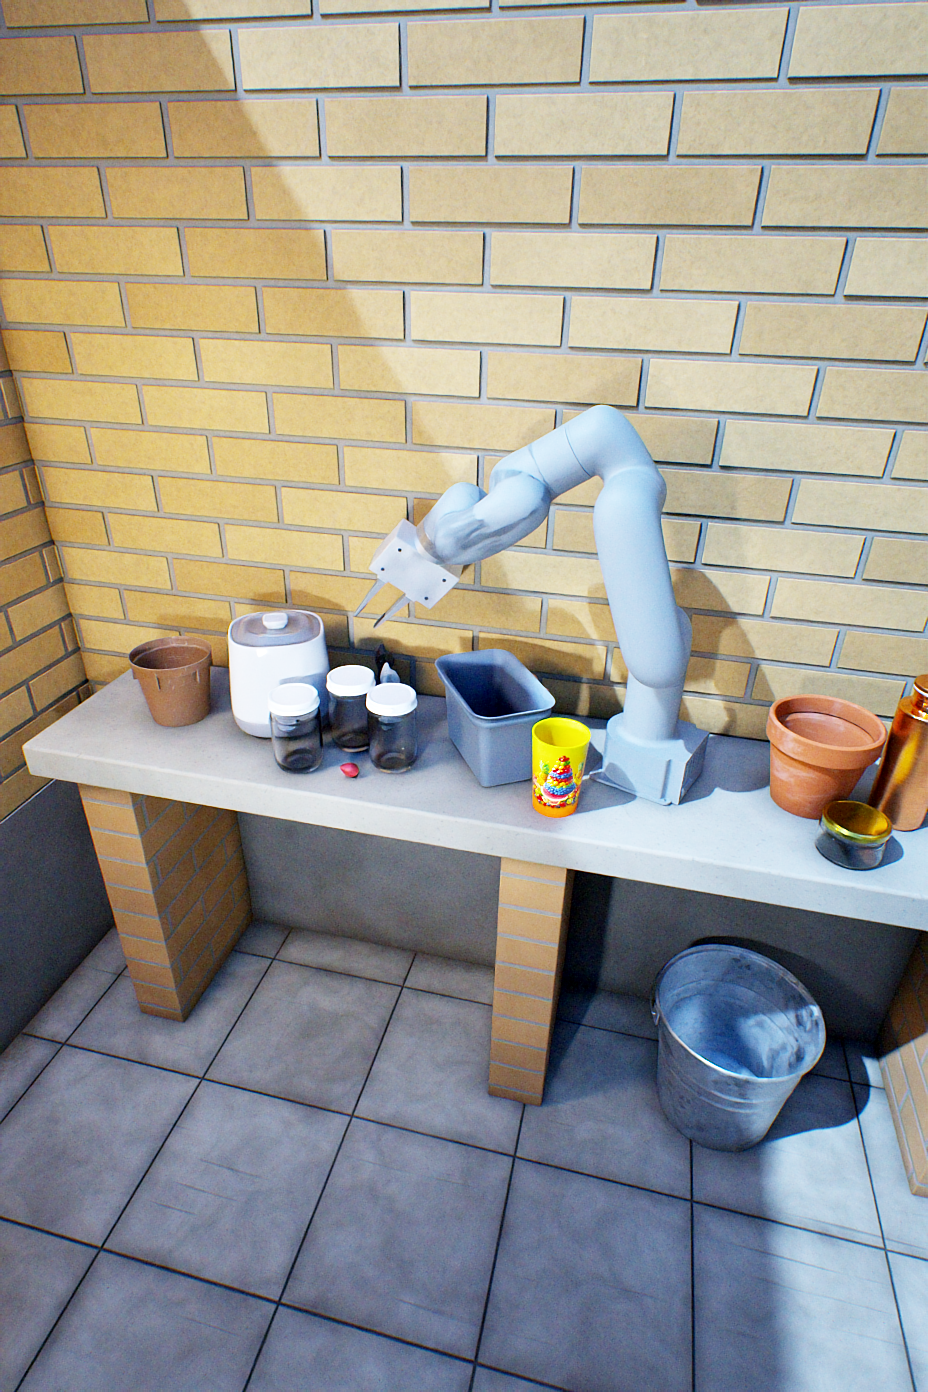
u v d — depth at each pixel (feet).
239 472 4.251
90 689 5.266
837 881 3.291
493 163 3.311
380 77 3.252
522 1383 3.524
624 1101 4.737
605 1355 3.623
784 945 4.913
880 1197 4.275
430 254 3.522
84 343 4.111
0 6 3.465
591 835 3.518
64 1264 3.901
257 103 3.402
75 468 4.494
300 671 3.965
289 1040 5.057
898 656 3.890
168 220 3.728
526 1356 3.613
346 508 4.203
